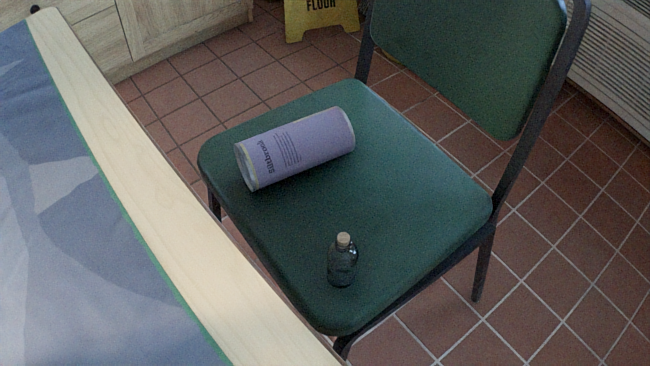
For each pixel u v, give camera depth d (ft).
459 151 4.562
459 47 2.095
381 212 2.276
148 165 1.262
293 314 1.003
